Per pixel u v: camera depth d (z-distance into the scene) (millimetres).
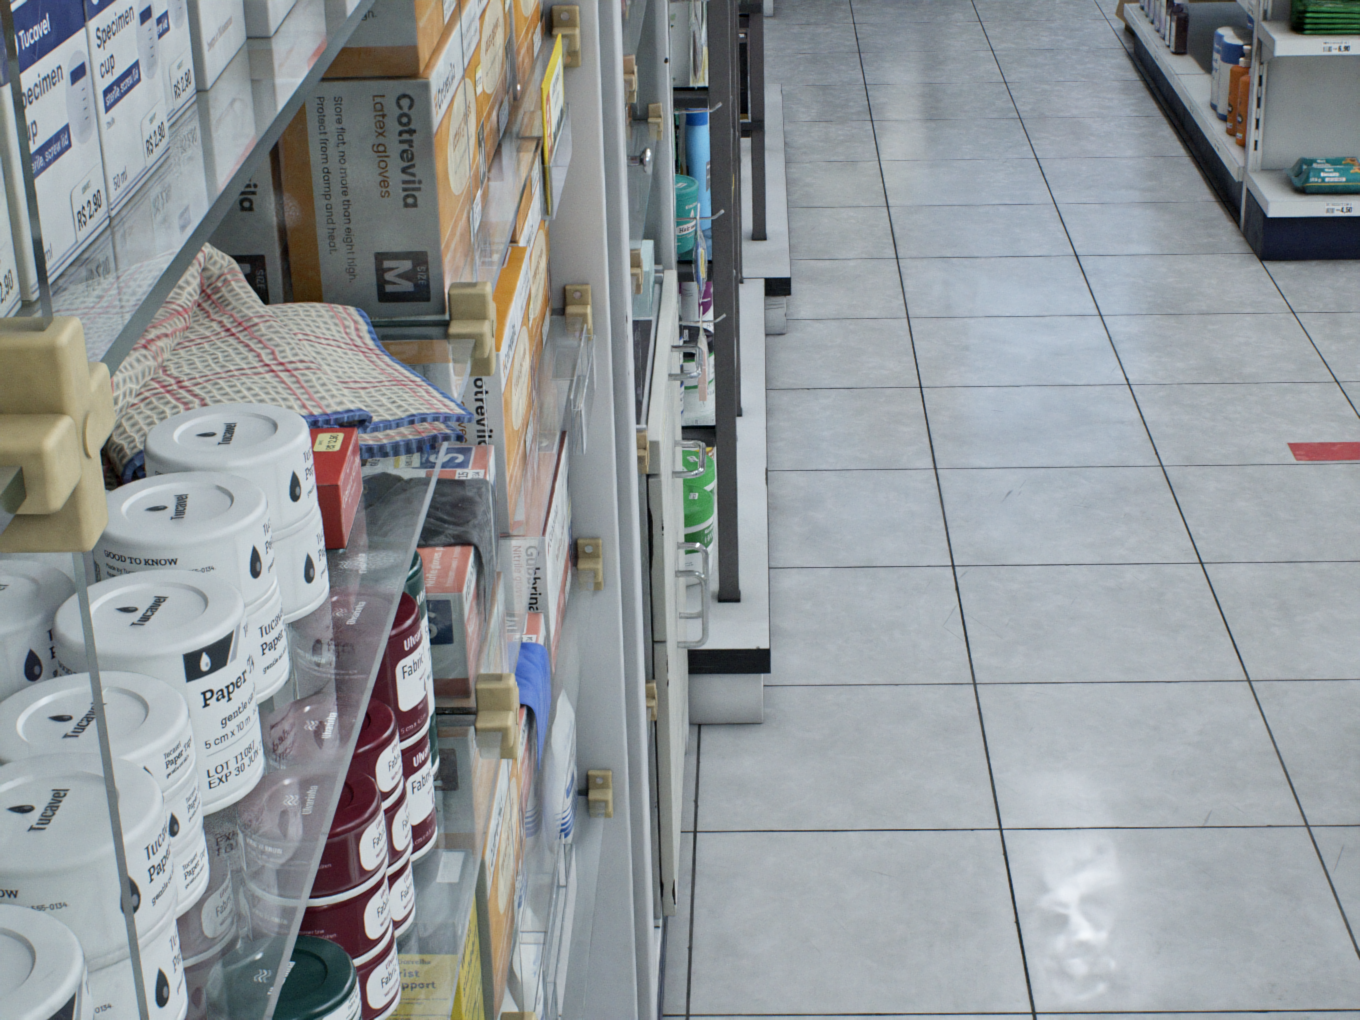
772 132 5893
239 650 677
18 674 732
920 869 3045
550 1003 1938
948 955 2869
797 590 3804
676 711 2831
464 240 1140
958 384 4626
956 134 6324
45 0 489
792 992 2808
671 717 2680
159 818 567
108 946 557
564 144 1441
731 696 3388
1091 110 6522
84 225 515
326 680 983
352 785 903
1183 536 3955
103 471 899
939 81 6864
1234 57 5734
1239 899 2962
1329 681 3478
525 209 1512
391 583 1038
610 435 1731
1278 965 2830
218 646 667
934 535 3984
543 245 1617
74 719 626
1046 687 3485
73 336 416
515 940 1508
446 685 1154
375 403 954
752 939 2911
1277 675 3500
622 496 1784
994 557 3899
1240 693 3452
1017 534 3980
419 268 1064
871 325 4952
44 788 578
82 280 1070
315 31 1021
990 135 6307
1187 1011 2752
